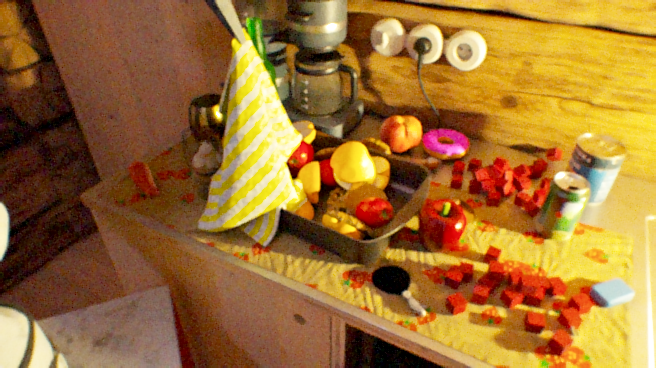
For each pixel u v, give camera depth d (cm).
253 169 74.9
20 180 182.7
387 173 92.0
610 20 84.6
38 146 185.1
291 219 80.1
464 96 106.4
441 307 70.6
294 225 80.6
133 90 163.4
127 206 91.1
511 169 95.6
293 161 89.3
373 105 120.9
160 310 87.6
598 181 86.8
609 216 87.5
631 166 97.0
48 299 187.2
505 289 70.4
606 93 91.4
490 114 106.1
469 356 63.9
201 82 143.9
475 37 96.1
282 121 82.4
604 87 91.0
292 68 126.5
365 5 106.8
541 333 66.1
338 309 70.8
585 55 89.8
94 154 202.6
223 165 76.4
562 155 103.0
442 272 76.3
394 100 117.1
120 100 170.7
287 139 84.4
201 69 140.8
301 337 83.2
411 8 101.8
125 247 99.7
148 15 139.3
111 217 92.6
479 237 83.0
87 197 93.8
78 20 157.1
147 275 102.1
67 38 165.8
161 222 87.2
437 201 77.5
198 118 100.6
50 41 171.9
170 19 135.7
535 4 89.1
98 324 85.1
